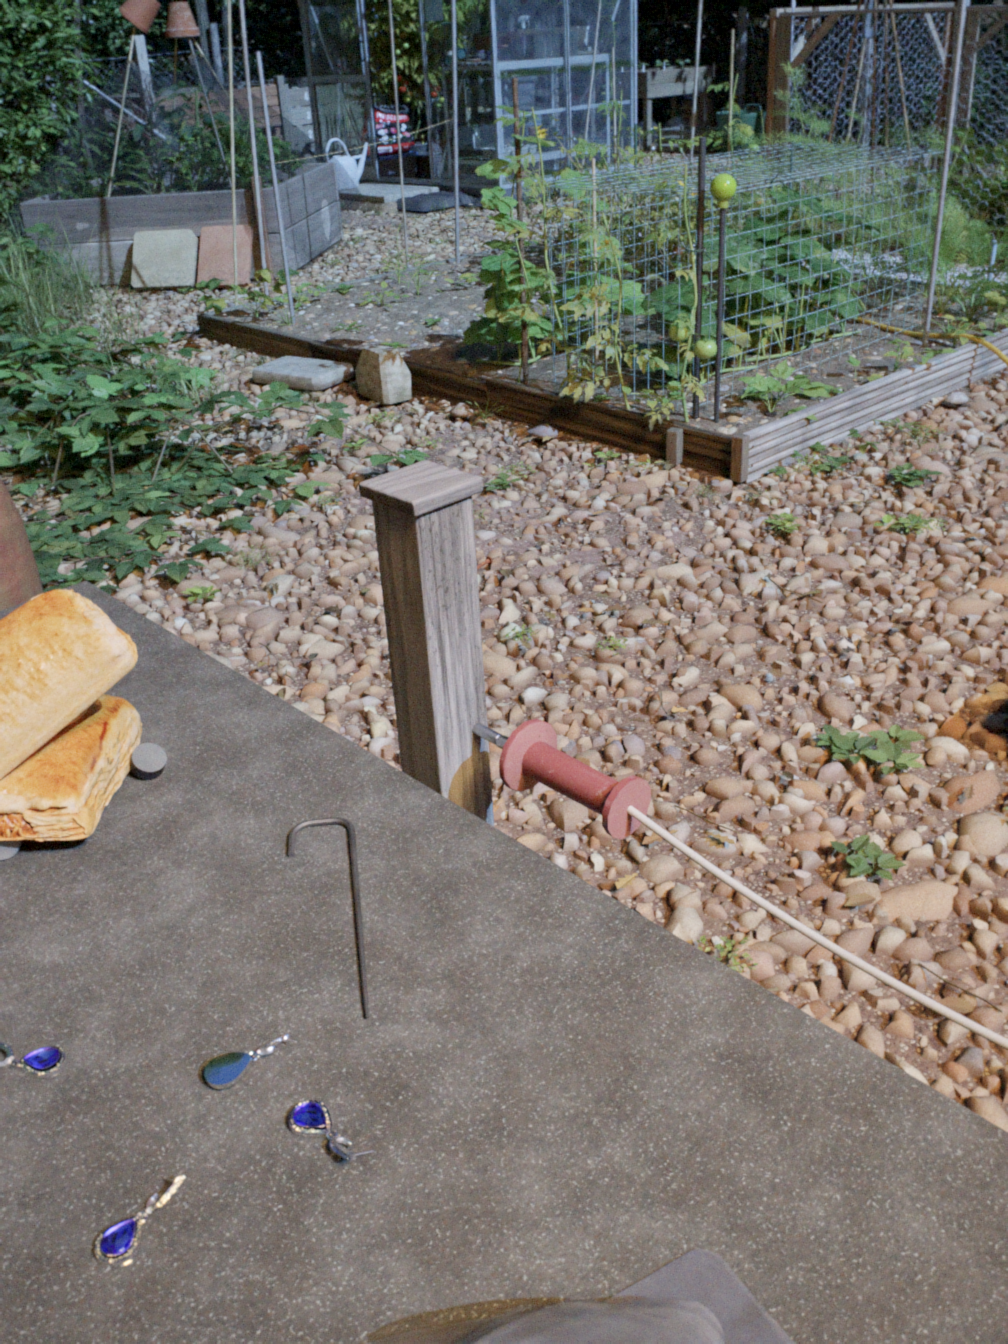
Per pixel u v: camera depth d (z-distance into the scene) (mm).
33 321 4260
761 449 2853
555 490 2907
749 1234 460
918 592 2305
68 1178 498
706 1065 536
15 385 3430
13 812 678
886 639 2155
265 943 623
